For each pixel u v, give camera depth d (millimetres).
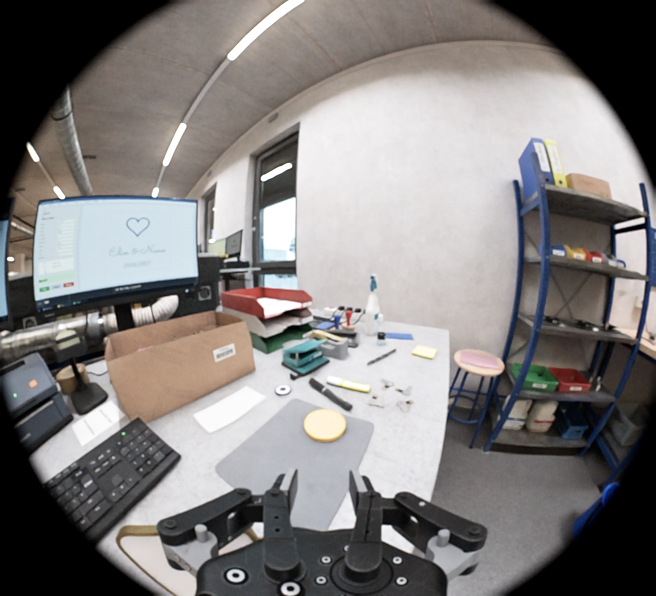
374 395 391
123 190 2455
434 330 810
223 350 402
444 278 1166
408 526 52
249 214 2413
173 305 779
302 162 1660
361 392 408
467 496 502
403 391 393
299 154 1663
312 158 1584
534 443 537
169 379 281
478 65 474
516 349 909
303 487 178
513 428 712
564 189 362
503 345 967
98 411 178
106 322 459
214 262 1109
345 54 885
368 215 1399
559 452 423
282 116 1703
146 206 347
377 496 69
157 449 163
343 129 1337
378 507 59
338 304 1700
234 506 51
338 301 1695
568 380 538
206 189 3139
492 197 860
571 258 420
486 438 842
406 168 1148
